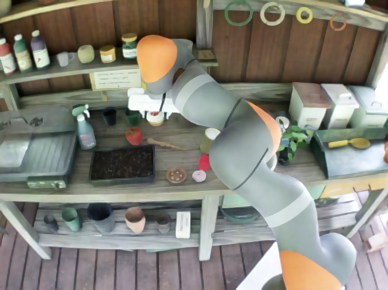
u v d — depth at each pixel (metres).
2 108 1.590
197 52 1.341
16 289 1.590
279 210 0.673
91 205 1.693
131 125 1.531
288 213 0.666
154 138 1.468
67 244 1.665
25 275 1.685
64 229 1.742
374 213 1.797
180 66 0.925
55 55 1.366
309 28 1.392
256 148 0.687
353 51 1.491
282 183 0.680
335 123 1.493
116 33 1.369
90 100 1.582
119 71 1.452
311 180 1.280
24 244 1.866
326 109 1.510
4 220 1.996
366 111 1.359
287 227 0.669
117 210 1.873
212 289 1.721
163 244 1.707
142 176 1.238
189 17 1.334
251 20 1.370
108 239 1.715
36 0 1.108
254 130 0.701
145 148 1.358
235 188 0.697
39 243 1.647
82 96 1.557
